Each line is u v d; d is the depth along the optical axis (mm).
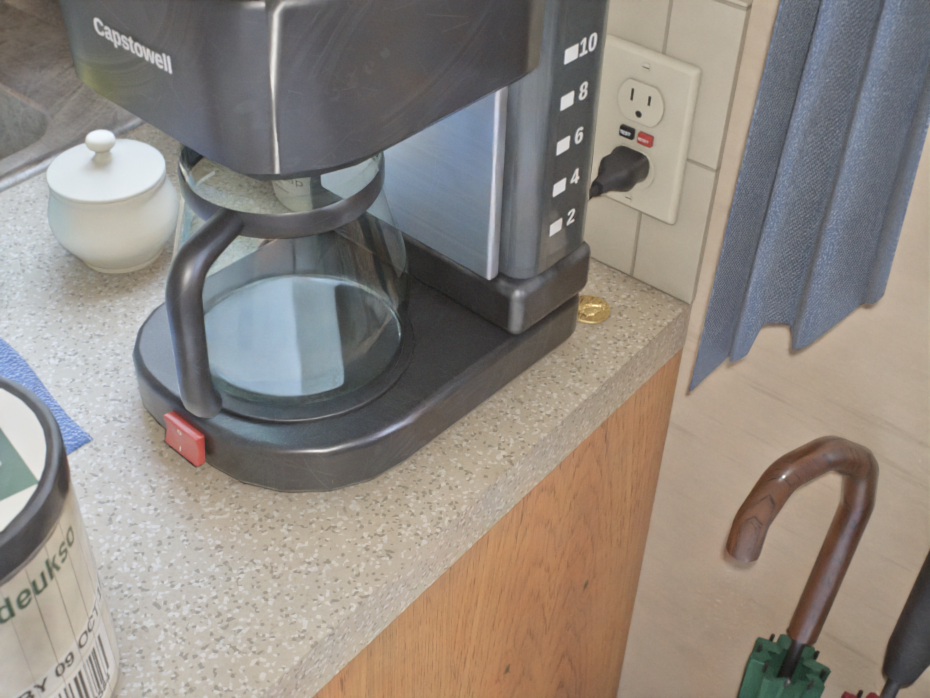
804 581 894
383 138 538
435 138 673
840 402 786
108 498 671
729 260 697
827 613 843
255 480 665
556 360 771
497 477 691
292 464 651
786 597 916
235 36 478
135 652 595
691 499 930
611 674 1085
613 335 791
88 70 568
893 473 787
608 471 837
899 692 889
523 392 747
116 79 553
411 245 745
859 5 573
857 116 585
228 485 681
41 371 750
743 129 727
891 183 623
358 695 669
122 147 813
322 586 629
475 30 551
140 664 589
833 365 774
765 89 616
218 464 673
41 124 1004
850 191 612
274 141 513
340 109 513
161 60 513
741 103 719
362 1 486
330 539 653
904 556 818
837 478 821
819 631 852
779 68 611
